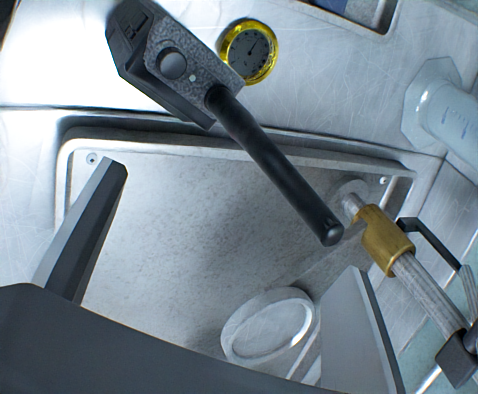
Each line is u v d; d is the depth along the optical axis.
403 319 0.535
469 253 0.451
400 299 0.544
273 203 0.386
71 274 0.073
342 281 0.133
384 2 0.305
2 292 0.055
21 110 0.249
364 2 0.301
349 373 0.108
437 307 0.294
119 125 0.288
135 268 0.364
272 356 0.404
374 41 0.307
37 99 0.250
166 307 0.410
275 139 0.353
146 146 0.270
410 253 0.340
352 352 0.111
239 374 0.061
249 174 0.355
